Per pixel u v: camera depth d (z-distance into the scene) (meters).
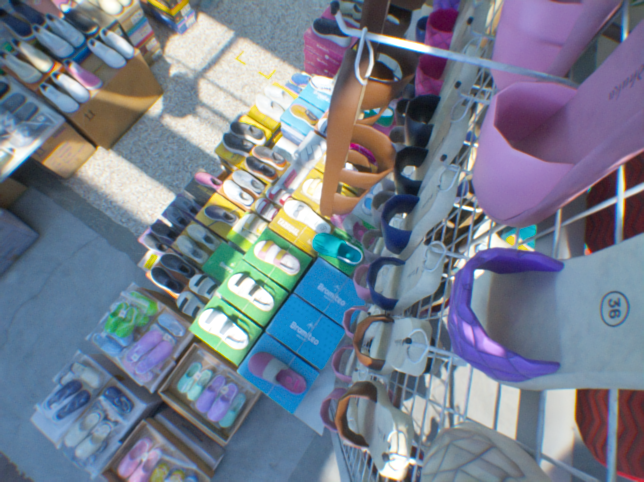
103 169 2.470
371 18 0.338
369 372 0.595
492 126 0.213
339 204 0.428
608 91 0.187
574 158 0.204
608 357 0.141
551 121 0.245
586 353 0.155
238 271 1.167
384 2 0.321
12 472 1.946
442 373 2.139
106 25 2.265
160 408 2.052
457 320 0.193
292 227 1.214
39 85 2.084
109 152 2.508
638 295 0.136
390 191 0.860
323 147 1.589
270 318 1.128
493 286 0.262
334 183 0.397
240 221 1.547
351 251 1.086
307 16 2.893
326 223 1.203
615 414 0.160
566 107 0.226
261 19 2.874
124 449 1.777
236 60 2.755
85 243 2.318
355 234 1.103
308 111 1.820
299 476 1.970
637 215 0.221
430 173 0.514
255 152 1.734
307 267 1.195
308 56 2.549
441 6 0.667
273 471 1.974
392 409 0.369
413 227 0.513
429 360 0.573
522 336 0.212
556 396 0.222
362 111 0.546
